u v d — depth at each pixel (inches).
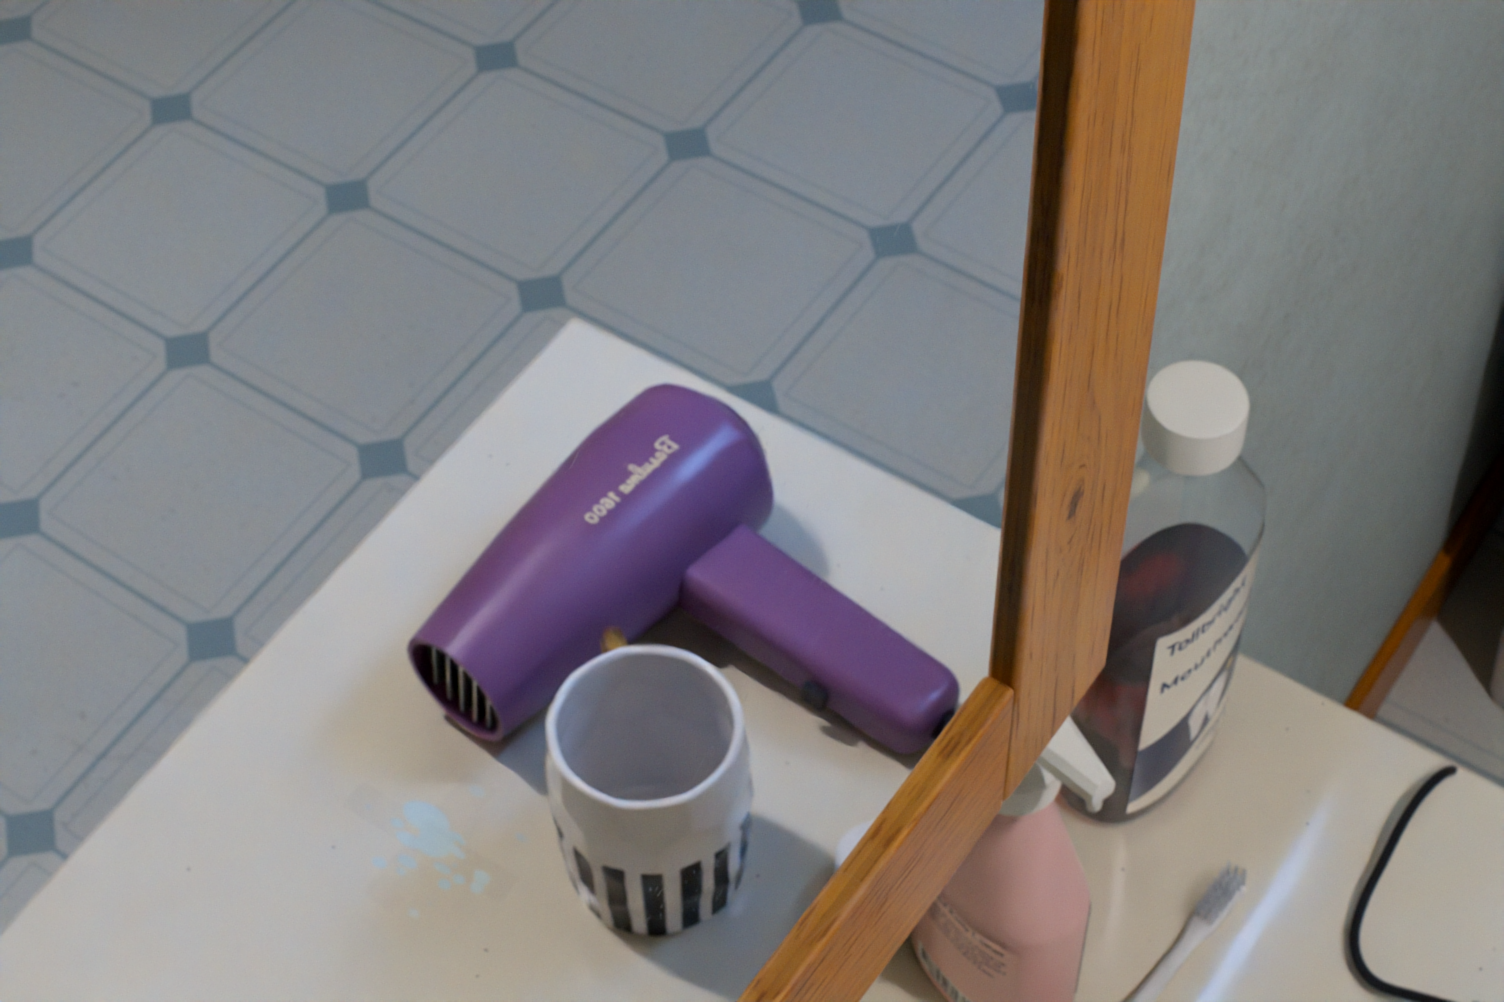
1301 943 45.19
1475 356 76.31
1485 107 62.67
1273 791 47.07
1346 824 46.62
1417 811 46.74
